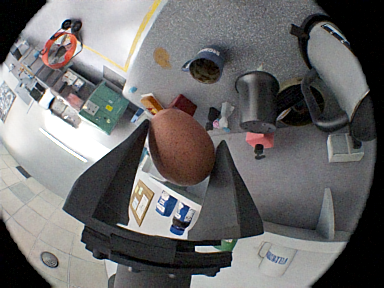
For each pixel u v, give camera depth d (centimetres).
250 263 19.6
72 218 141.9
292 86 20.5
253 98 19.5
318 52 5.7
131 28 85.2
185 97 48.6
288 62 16.3
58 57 77.2
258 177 38.1
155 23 20.7
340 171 11.2
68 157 202.4
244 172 44.3
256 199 34.1
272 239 11.7
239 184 6.8
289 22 7.3
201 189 57.8
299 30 6.3
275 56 17.3
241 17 12.9
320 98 15.9
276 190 29.7
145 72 42.1
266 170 36.8
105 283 47.4
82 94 224.7
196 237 9.0
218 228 6.3
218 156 9.7
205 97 44.3
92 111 193.4
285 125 35.4
